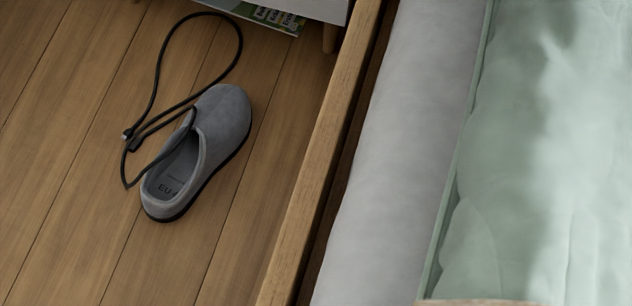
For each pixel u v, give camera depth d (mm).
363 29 778
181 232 1117
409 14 696
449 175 571
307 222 681
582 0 484
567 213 420
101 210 1124
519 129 456
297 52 1269
